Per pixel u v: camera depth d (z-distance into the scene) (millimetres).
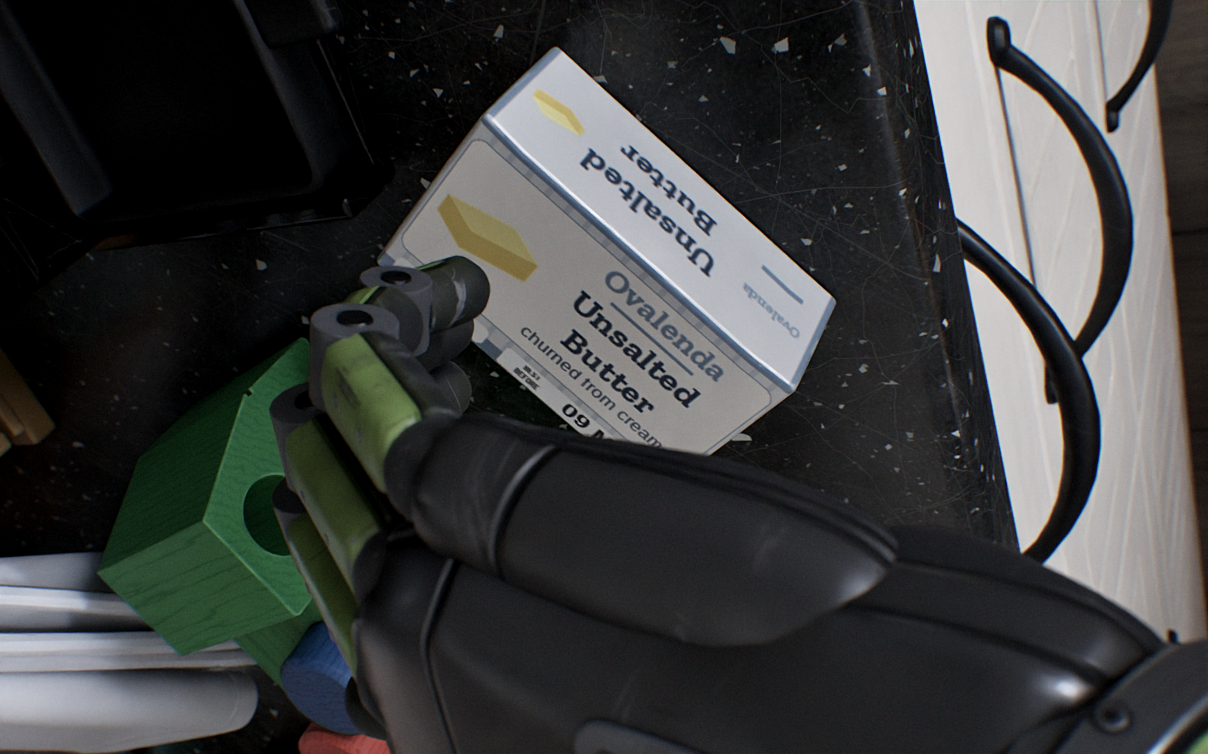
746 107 295
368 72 334
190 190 359
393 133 344
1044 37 557
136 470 412
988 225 447
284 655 412
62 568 446
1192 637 1135
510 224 294
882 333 319
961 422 330
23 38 357
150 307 436
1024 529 488
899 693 131
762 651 140
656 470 150
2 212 356
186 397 460
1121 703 121
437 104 331
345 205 326
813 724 135
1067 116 461
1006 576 136
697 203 305
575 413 324
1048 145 559
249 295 410
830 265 313
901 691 131
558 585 152
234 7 299
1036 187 531
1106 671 127
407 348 191
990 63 458
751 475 149
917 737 129
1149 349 900
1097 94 701
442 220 301
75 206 371
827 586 138
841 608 137
